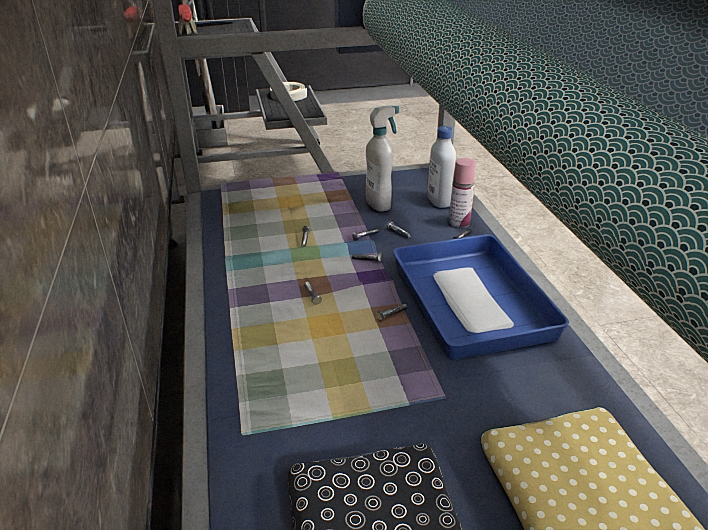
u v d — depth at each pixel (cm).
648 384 124.1
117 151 88.5
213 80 248.5
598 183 57.8
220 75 248.0
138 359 84.0
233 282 125.4
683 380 125.0
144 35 141.1
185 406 97.4
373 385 100.3
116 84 94.9
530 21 106.9
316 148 192.2
